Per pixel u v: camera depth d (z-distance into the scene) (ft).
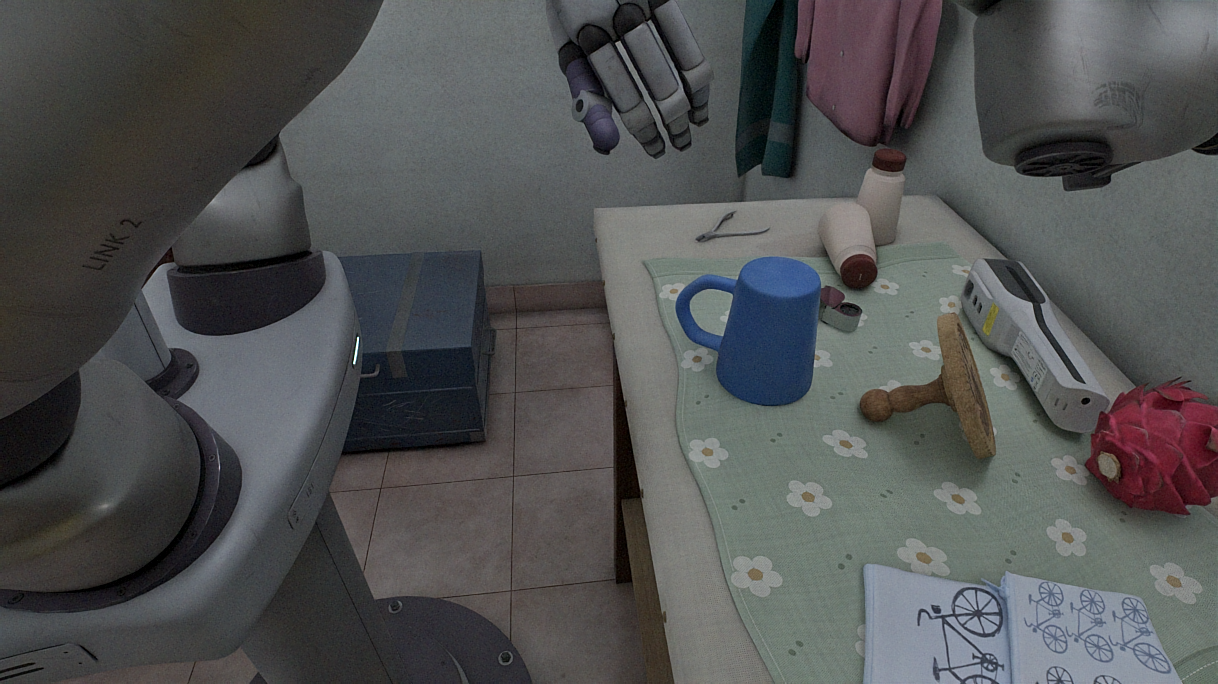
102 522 1.164
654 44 1.265
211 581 1.386
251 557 1.501
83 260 0.743
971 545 1.549
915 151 3.399
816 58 4.007
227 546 1.450
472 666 3.787
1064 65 0.849
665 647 3.168
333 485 5.025
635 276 2.504
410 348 4.698
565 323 6.780
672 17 1.258
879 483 1.699
